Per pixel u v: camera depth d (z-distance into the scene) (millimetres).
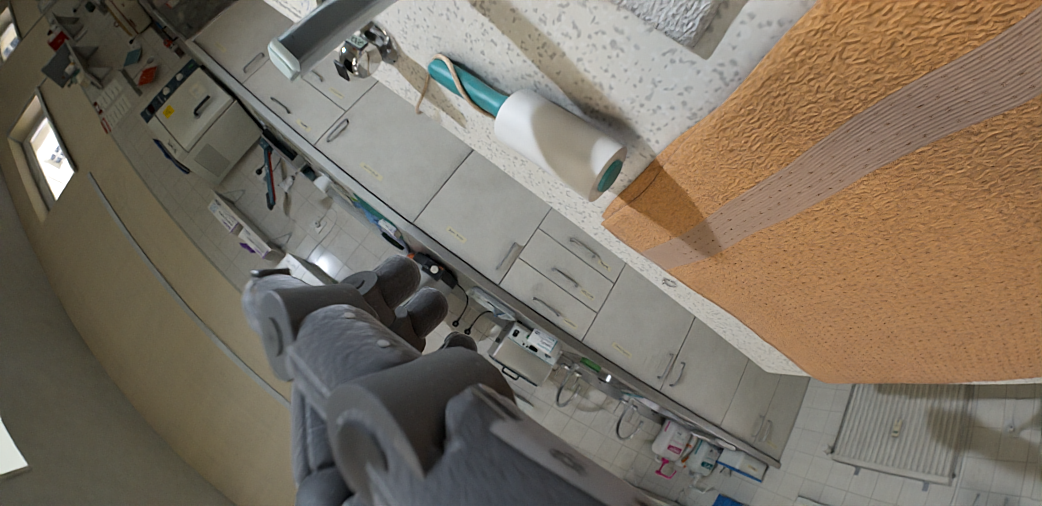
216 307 1551
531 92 283
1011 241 106
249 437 1443
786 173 203
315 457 50
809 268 260
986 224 116
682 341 1675
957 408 872
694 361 1671
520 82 300
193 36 1310
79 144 1301
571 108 294
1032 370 128
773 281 306
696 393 1636
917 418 1041
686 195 284
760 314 368
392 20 314
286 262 1540
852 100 137
